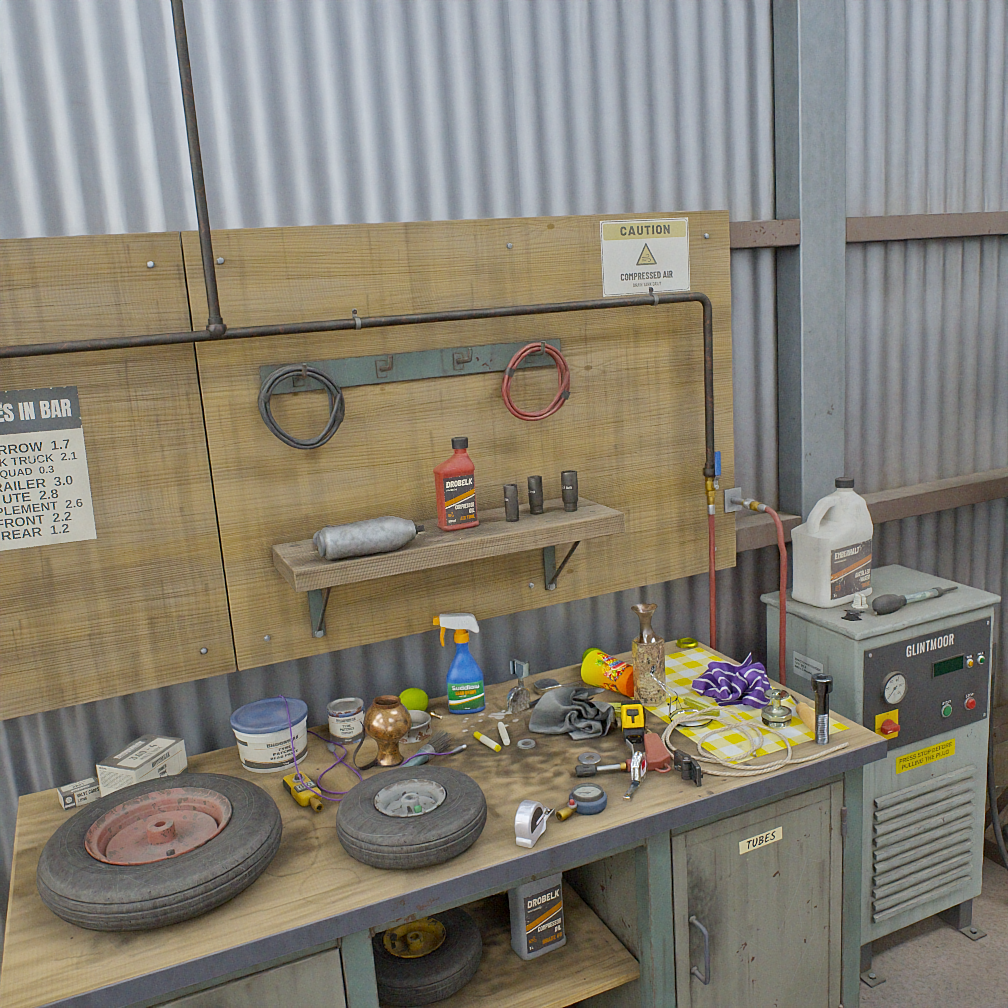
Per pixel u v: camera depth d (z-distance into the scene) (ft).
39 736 6.620
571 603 8.233
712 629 8.107
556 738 6.543
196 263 6.162
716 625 8.907
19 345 5.658
